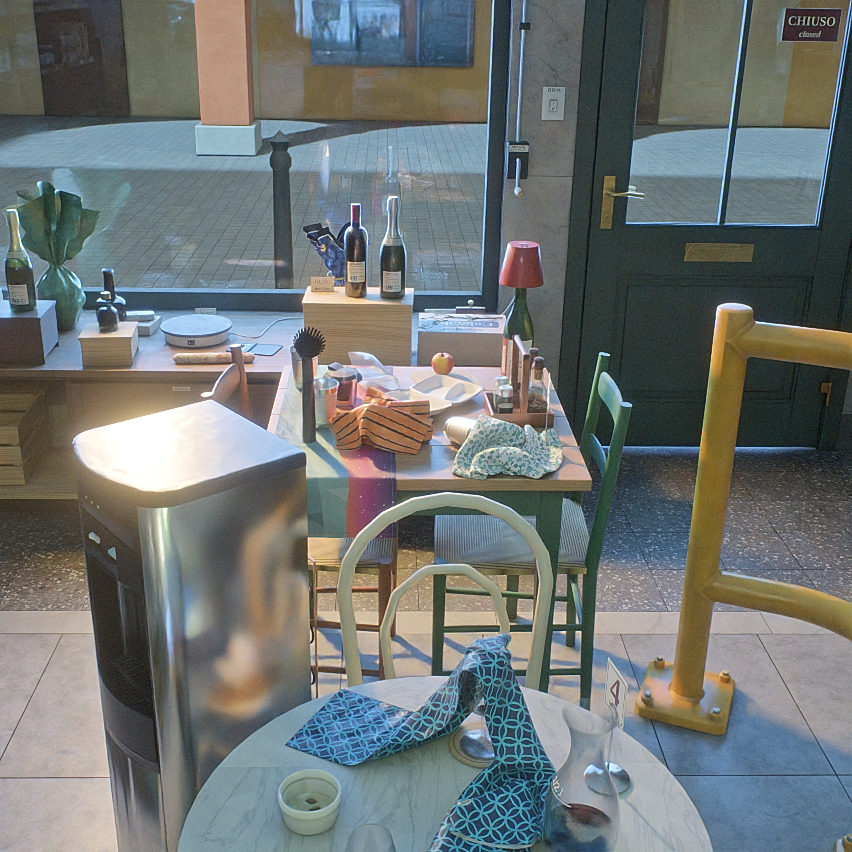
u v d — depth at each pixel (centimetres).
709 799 249.1
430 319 368.9
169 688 177.8
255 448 180.4
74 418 356.1
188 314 408.5
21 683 284.9
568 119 386.2
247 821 135.6
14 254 346.4
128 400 354.6
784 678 293.1
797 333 236.2
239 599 180.0
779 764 260.7
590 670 267.4
